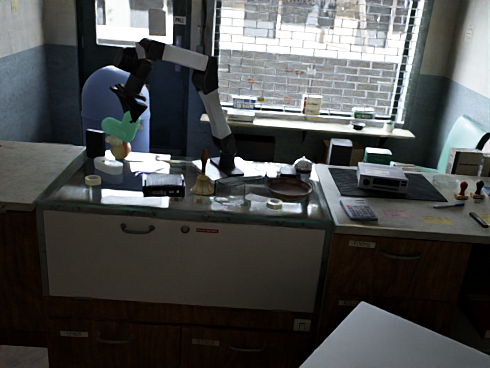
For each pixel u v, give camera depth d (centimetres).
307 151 464.2
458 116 404.5
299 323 185.4
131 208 169.3
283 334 186.5
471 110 382.8
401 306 182.0
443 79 439.7
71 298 182.4
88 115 339.0
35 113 416.2
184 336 186.6
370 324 132.6
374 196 195.1
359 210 178.2
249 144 437.6
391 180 199.1
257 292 181.5
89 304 183.4
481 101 368.1
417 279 177.8
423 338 129.0
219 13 432.2
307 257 176.3
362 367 117.3
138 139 349.7
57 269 177.7
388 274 177.1
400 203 191.7
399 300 181.1
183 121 458.0
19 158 203.1
